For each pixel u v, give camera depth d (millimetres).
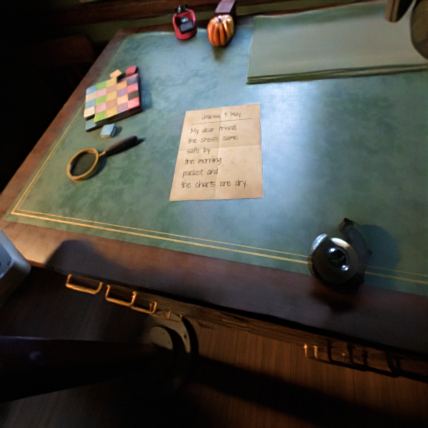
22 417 1093
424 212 323
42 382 457
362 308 283
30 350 435
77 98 645
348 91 463
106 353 648
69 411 1069
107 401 1061
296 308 296
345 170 379
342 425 882
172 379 1015
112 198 443
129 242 390
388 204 338
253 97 508
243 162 424
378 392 908
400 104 423
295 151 416
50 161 532
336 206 352
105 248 393
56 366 477
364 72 476
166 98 566
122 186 453
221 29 589
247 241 351
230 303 314
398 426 854
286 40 580
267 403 953
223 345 1083
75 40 861
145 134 515
